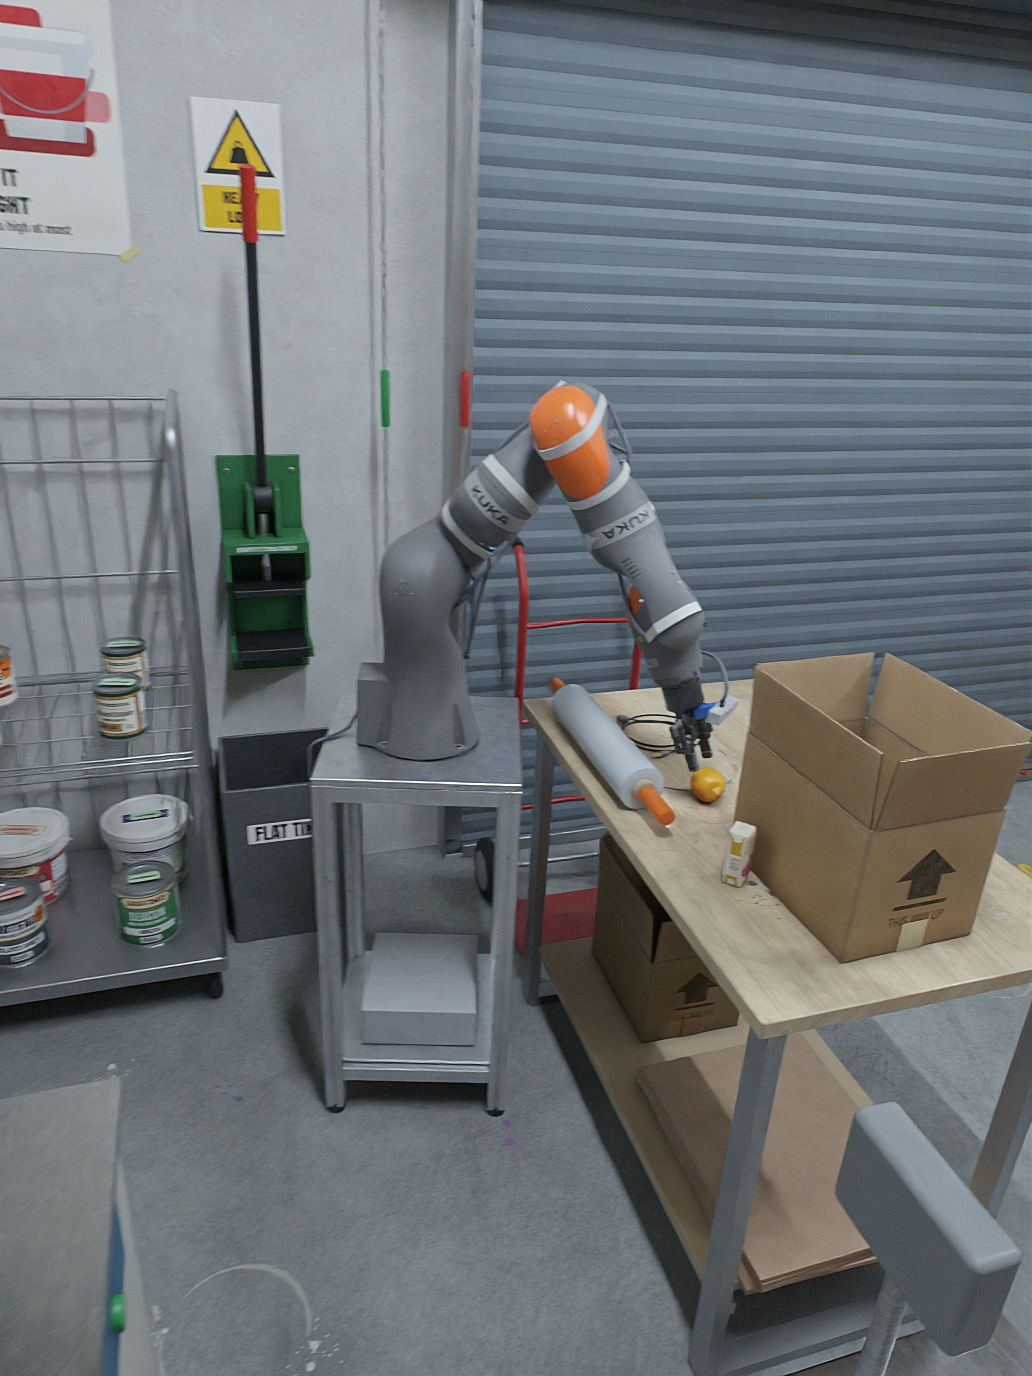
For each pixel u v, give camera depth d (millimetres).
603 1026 2265
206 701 2796
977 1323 1043
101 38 2148
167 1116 2221
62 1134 1241
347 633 2889
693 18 2474
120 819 2684
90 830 2900
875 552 3269
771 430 2983
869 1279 1934
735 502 3047
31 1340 1008
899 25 2628
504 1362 1758
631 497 1710
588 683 3138
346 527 2758
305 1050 2422
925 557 3348
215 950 2501
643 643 1791
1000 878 1689
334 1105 2244
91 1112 1275
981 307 3038
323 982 2089
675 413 2861
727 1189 1559
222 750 2791
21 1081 2295
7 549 2517
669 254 2685
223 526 2644
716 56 2528
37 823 2648
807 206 2746
